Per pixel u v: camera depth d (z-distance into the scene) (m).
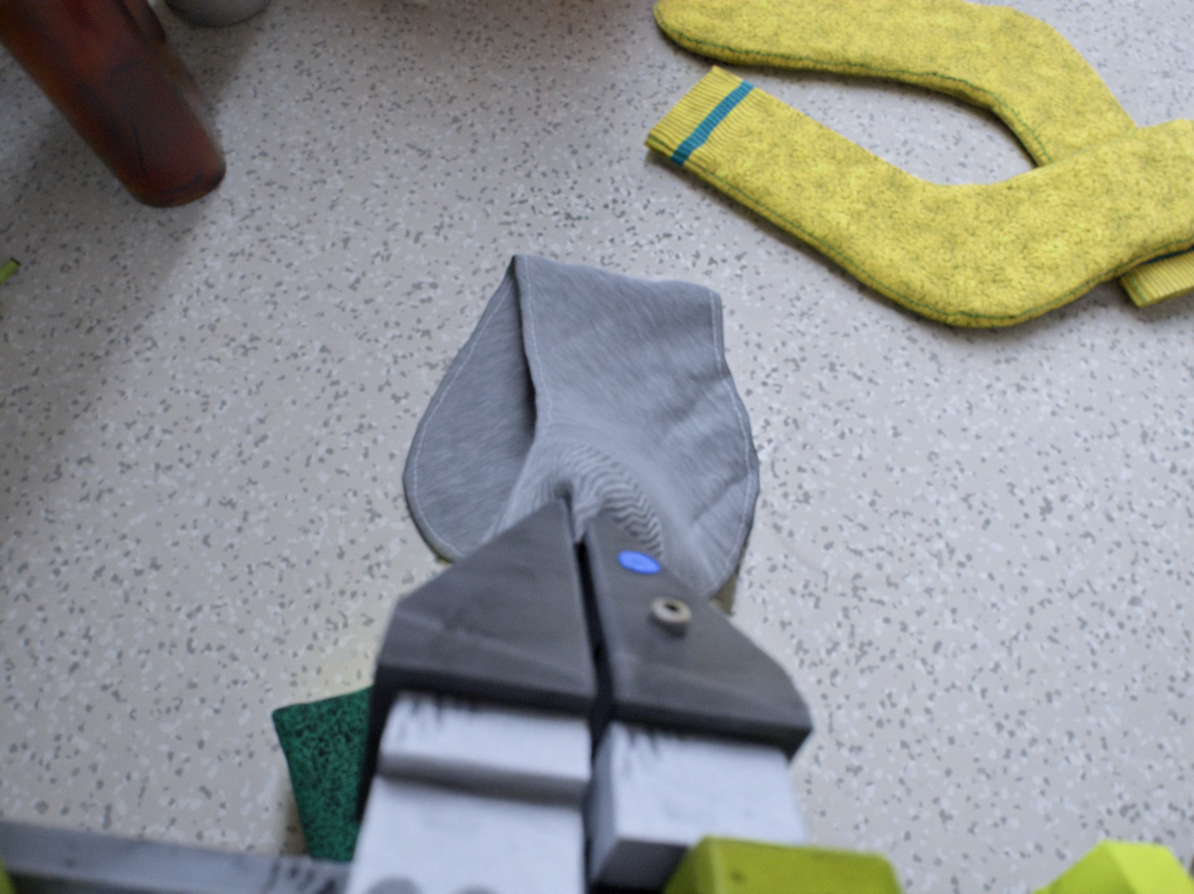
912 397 0.248
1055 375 0.252
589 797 0.084
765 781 0.080
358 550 0.224
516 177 0.279
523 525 0.120
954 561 0.226
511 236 0.269
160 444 0.235
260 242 0.265
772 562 0.225
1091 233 0.259
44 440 0.235
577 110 0.292
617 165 0.282
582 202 0.275
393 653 0.076
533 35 0.308
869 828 0.198
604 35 0.309
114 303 0.255
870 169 0.273
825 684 0.212
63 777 0.198
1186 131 0.280
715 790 0.077
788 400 0.246
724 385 0.244
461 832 0.069
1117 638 0.219
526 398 0.242
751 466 0.234
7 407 0.239
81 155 0.279
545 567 0.106
